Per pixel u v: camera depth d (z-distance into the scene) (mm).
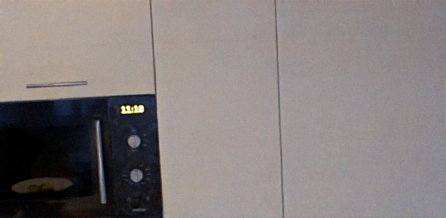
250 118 3217
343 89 3213
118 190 3239
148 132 3209
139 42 3158
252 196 3263
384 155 3258
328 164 3255
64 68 3162
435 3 3176
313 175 3259
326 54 3190
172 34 3158
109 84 3178
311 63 3194
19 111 3167
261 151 3238
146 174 3233
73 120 3180
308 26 3172
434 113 3240
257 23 3163
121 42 3155
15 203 3220
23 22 3130
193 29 3158
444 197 3293
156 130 3209
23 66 3155
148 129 3207
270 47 3179
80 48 3153
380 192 3280
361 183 3271
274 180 3257
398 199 3287
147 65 3172
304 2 3158
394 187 3279
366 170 3264
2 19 3126
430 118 3243
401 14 3178
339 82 3208
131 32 3151
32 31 3137
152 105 3194
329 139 3240
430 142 3257
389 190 3280
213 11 3151
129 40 3155
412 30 3188
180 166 3235
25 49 3146
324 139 3240
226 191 3256
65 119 3178
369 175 3268
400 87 3220
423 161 3267
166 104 3197
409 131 3247
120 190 3239
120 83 3179
